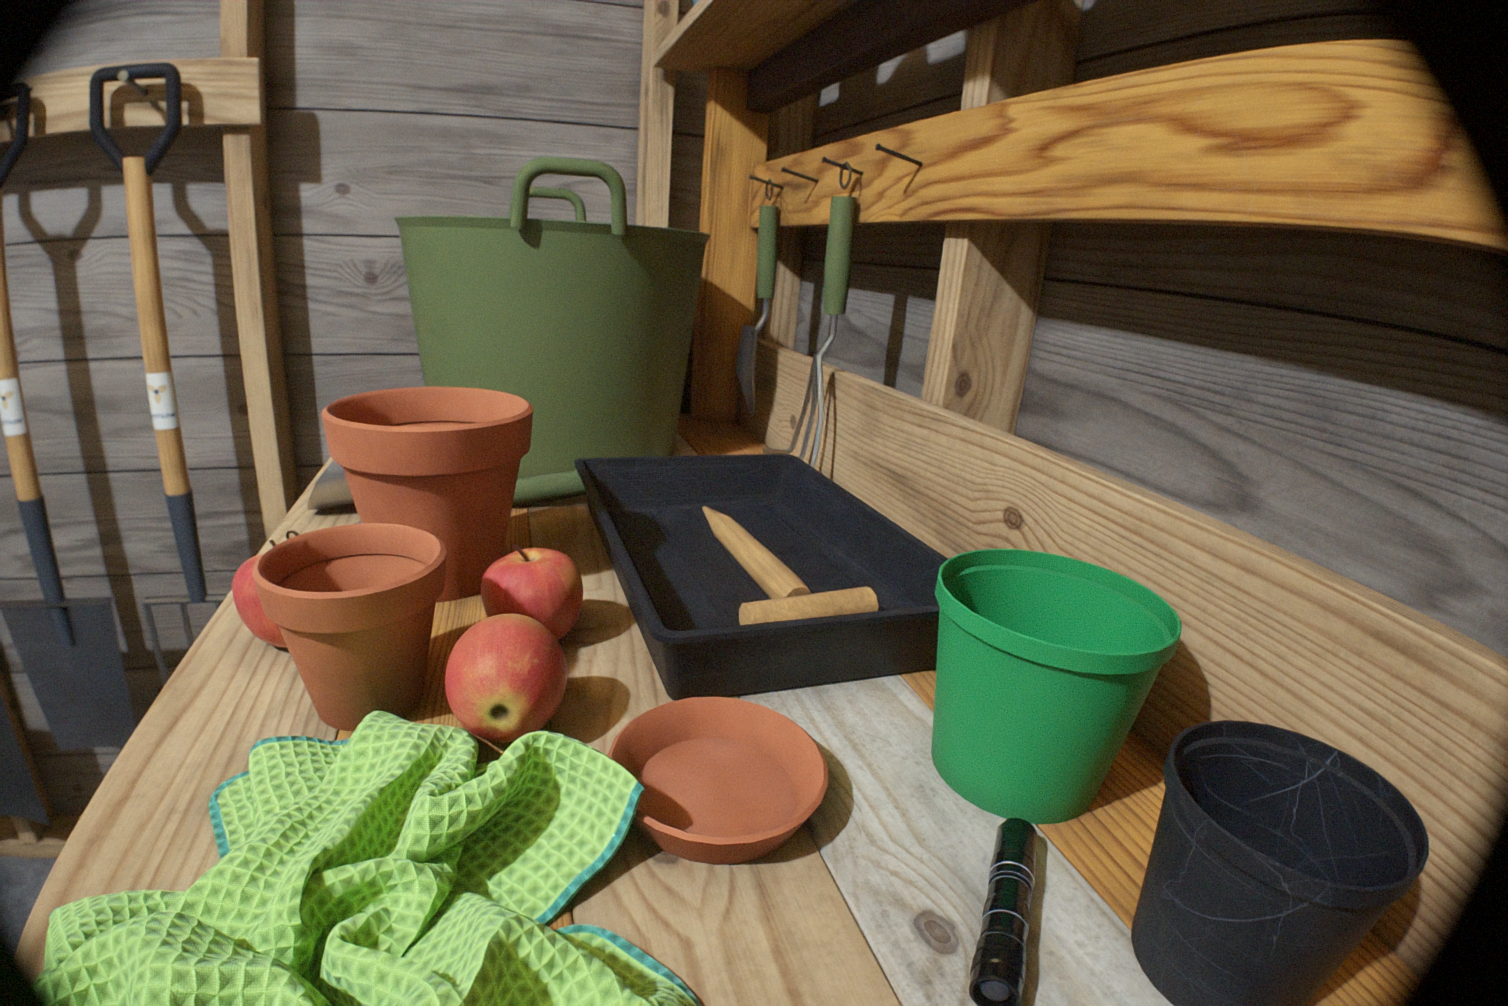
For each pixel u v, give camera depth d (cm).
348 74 100.8
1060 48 57.5
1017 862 30.6
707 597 56.4
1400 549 36.6
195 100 87.7
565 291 73.5
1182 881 24.9
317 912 24.8
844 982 26.8
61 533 110.1
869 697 45.7
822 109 107.8
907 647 47.2
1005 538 55.3
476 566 53.9
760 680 44.5
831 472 84.9
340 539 41.9
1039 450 52.1
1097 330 58.9
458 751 34.7
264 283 101.9
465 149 109.2
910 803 36.7
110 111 84.5
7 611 98.0
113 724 109.5
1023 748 33.9
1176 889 25.3
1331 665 31.4
